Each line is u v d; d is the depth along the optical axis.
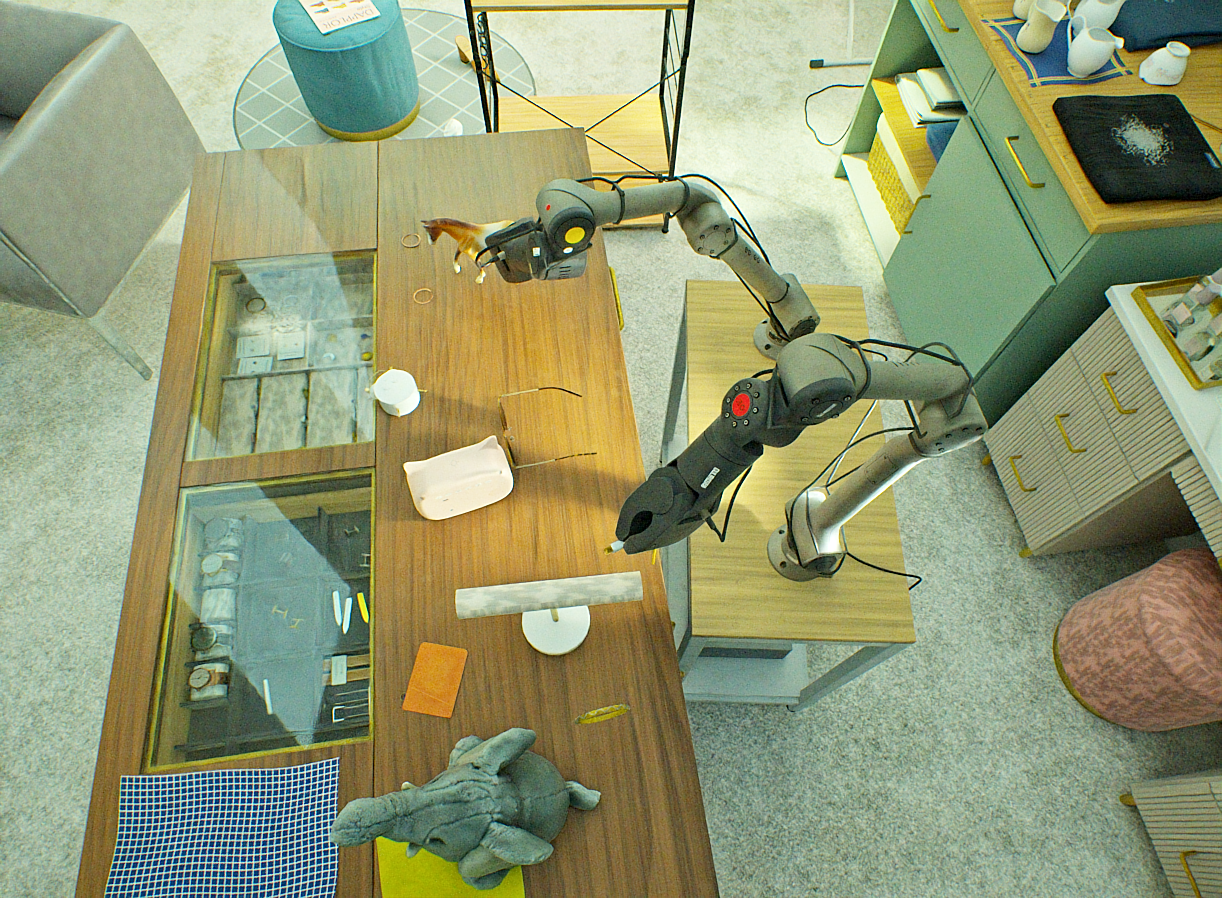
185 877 0.895
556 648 1.026
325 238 1.368
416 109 2.822
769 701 1.763
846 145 2.645
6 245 1.740
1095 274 1.631
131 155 1.993
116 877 0.891
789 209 2.693
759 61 3.074
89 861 0.899
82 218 1.886
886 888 1.711
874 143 2.578
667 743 0.987
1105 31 1.616
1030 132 1.682
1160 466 1.517
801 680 1.773
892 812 1.785
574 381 1.245
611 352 1.275
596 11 3.187
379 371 1.213
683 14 3.201
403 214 1.402
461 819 0.743
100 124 1.880
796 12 3.237
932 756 1.847
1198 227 1.535
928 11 2.031
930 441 0.828
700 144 2.832
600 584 0.925
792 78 3.032
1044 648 1.984
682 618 1.832
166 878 0.893
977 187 1.871
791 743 1.849
